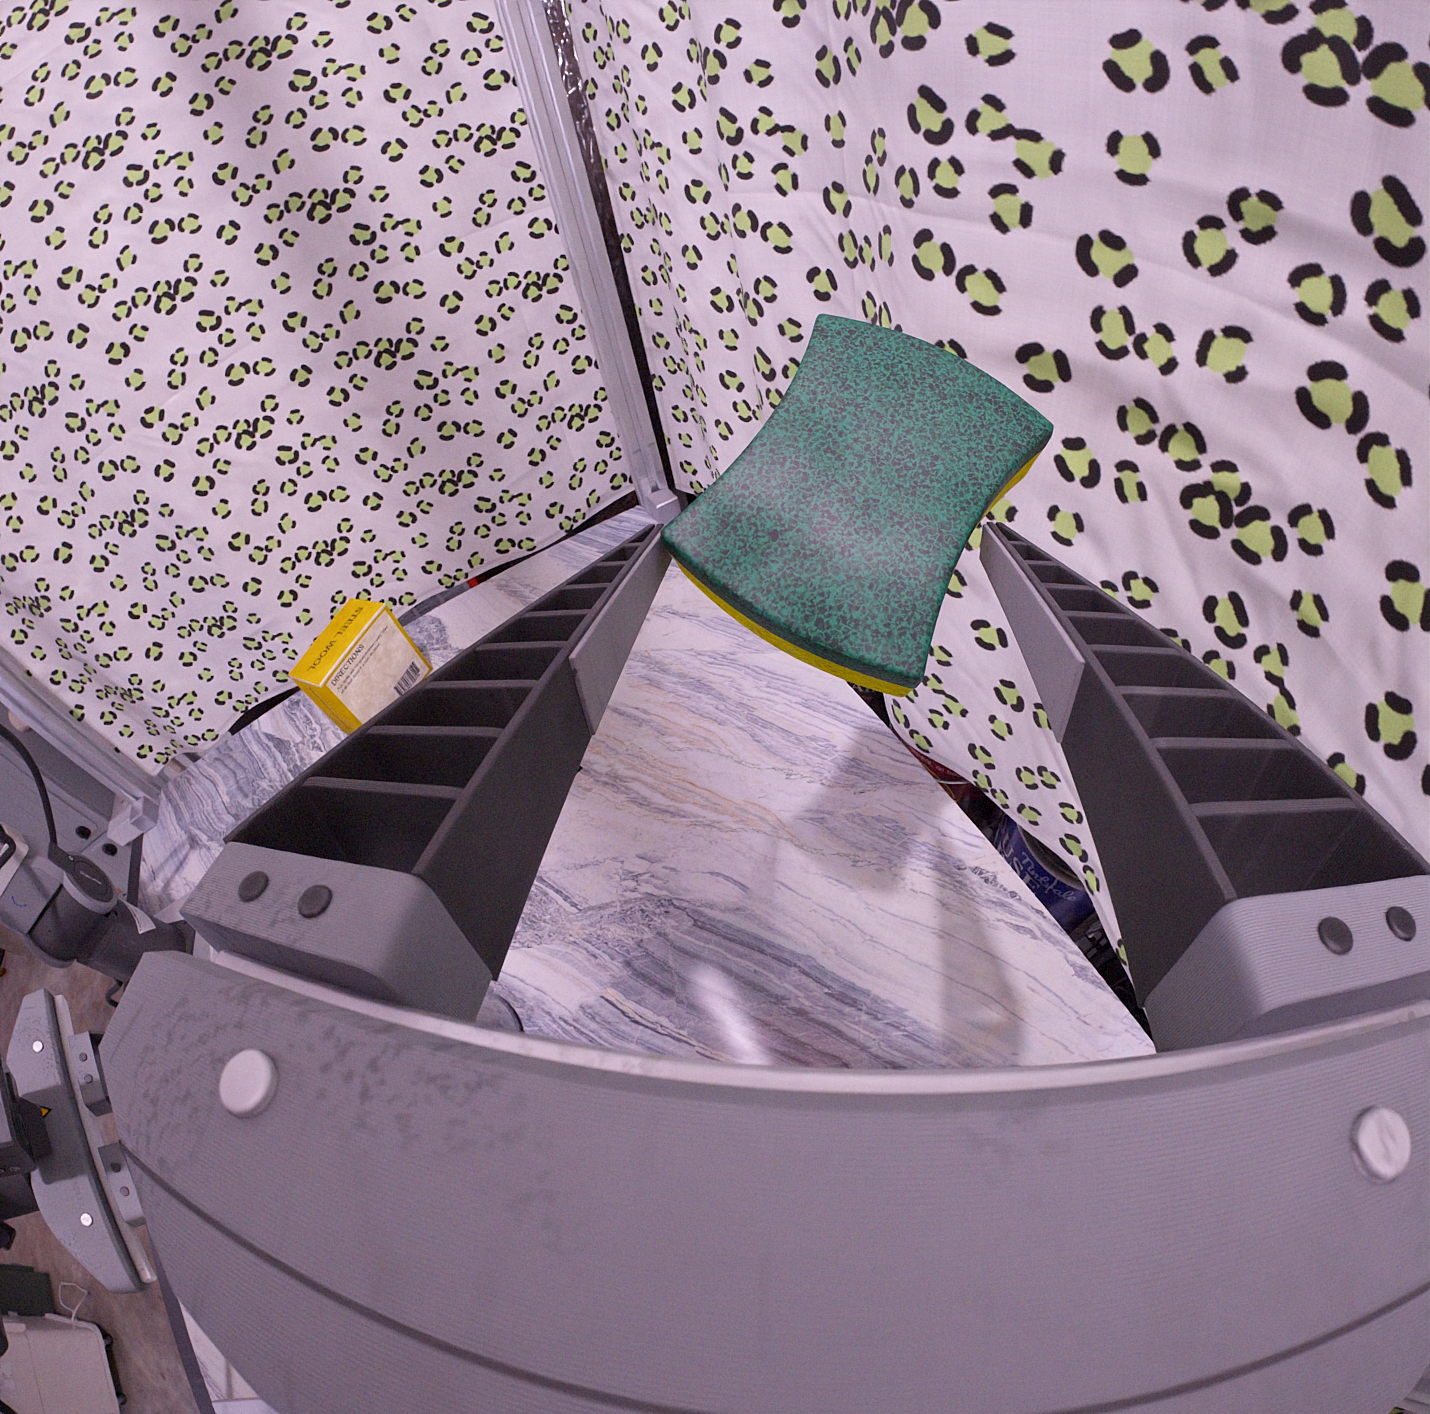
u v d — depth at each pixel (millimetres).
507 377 511
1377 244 68
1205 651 201
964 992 336
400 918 55
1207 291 121
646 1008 361
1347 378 99
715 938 382
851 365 138
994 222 158
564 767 96
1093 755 81
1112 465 194
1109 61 89
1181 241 117
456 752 82
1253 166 82
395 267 381
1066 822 347
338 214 325
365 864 84
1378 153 51
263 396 400
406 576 613
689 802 443
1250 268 105
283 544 497
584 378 568
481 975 69
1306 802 54
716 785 448
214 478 411
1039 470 224
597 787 462
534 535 643
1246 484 150
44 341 230
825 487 135
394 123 290
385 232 355
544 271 466
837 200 228
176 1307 224
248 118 224
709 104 226
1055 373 188
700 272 368
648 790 454
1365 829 51
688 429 598
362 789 72
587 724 105
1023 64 106
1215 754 65
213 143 224
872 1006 341
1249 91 67
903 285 212
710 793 445
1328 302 91
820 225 248
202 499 411
